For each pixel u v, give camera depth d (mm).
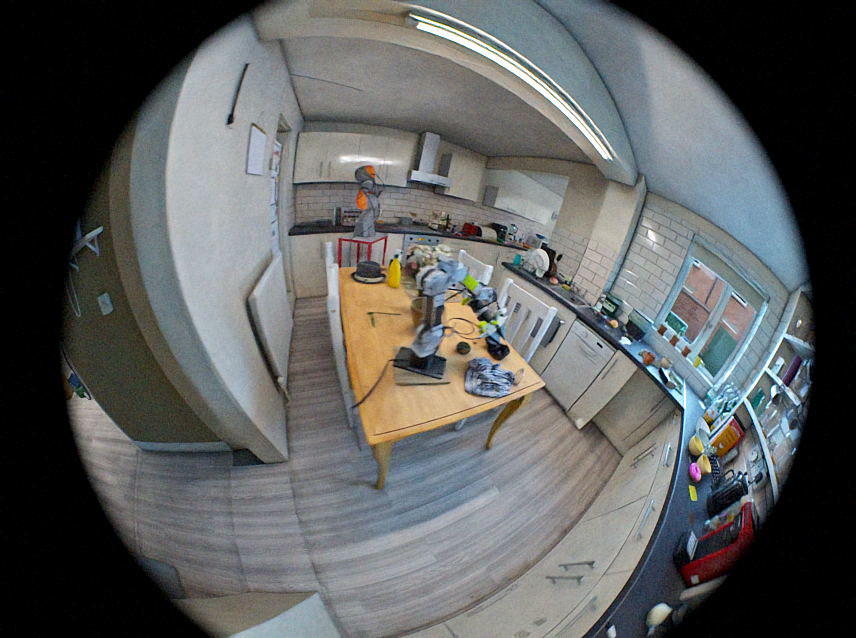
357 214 2569
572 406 1623
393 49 415
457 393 817
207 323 437
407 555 727
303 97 826
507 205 3213
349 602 411
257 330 953
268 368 1134
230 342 605
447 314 1299
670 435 701
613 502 693
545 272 1943
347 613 346
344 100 1067
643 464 765
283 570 432
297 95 758
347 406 1145
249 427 689
